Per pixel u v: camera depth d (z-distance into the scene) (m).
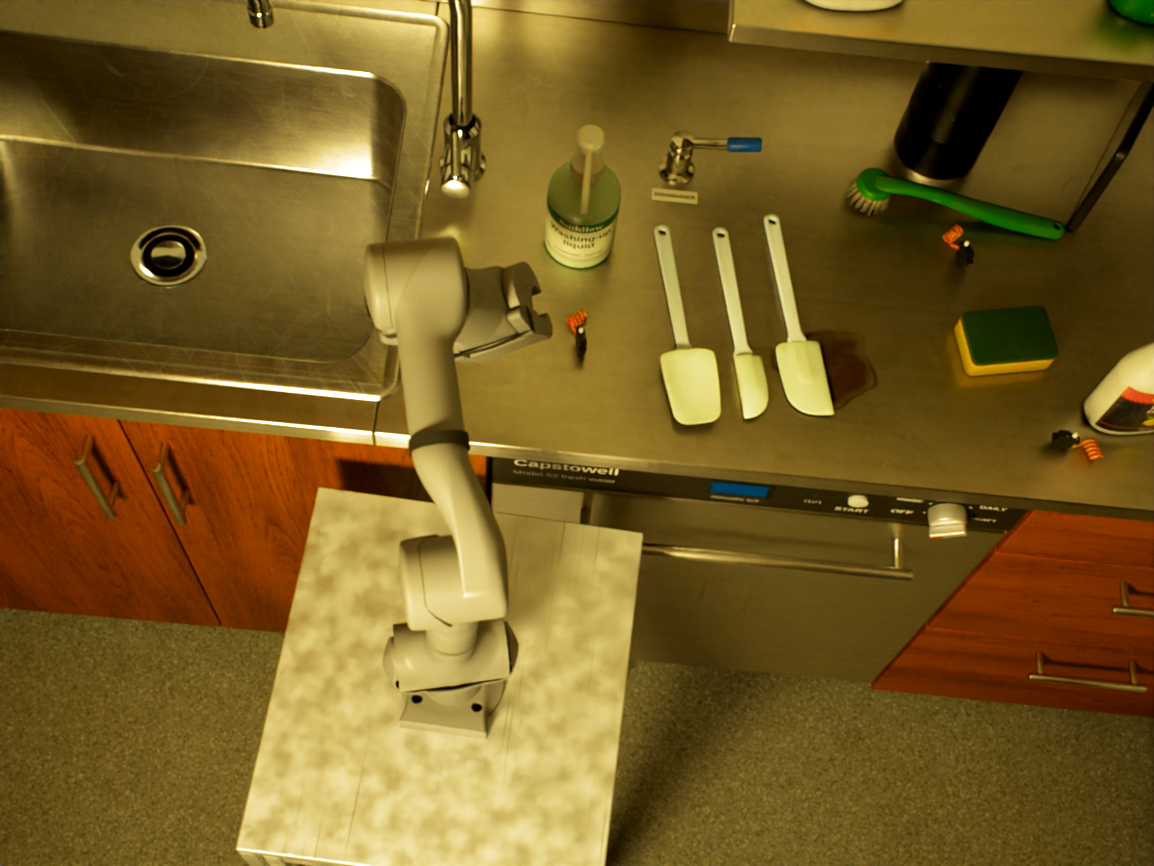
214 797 2.251
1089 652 2.040
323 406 1.547
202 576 2.044
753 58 1.781
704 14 1.765
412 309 1.070
